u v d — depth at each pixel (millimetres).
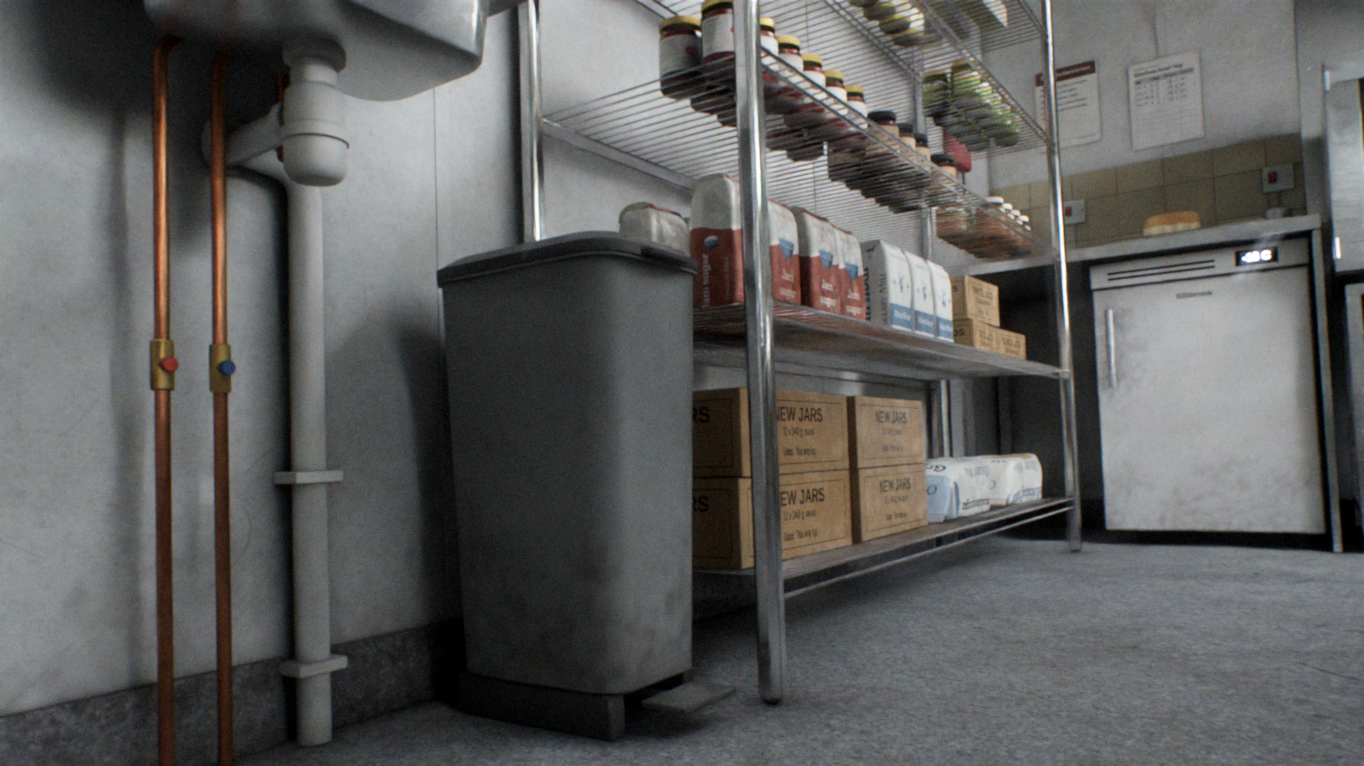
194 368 1010
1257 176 3075
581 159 1574
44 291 894
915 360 2138
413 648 1219
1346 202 2389
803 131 1566
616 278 1051
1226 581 2006
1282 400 2527
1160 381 2701
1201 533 3005
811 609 1850
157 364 906
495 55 1418
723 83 1419
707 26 1307
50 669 880
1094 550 2652
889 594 2001
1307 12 3006
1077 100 3401
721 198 1317
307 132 910
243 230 1066
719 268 1316
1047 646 1436
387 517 1208
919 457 1828
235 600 1033
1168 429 2686
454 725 1118
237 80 1069
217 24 882
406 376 1247
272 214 1097
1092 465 3356
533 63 1425
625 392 1055
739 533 1263
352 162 1194
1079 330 3390
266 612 1063
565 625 1067
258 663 1042
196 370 1012
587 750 1007
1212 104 3157
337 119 931
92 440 921
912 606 1841
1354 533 2857
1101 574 2177
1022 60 3525
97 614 916
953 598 1918
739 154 1205
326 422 1142
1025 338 3501
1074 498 2601
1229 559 2357
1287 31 3038
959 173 3295
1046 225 3461
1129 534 2824
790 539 1370
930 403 2868
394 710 1191
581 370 1049
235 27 889
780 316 1366
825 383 2296
